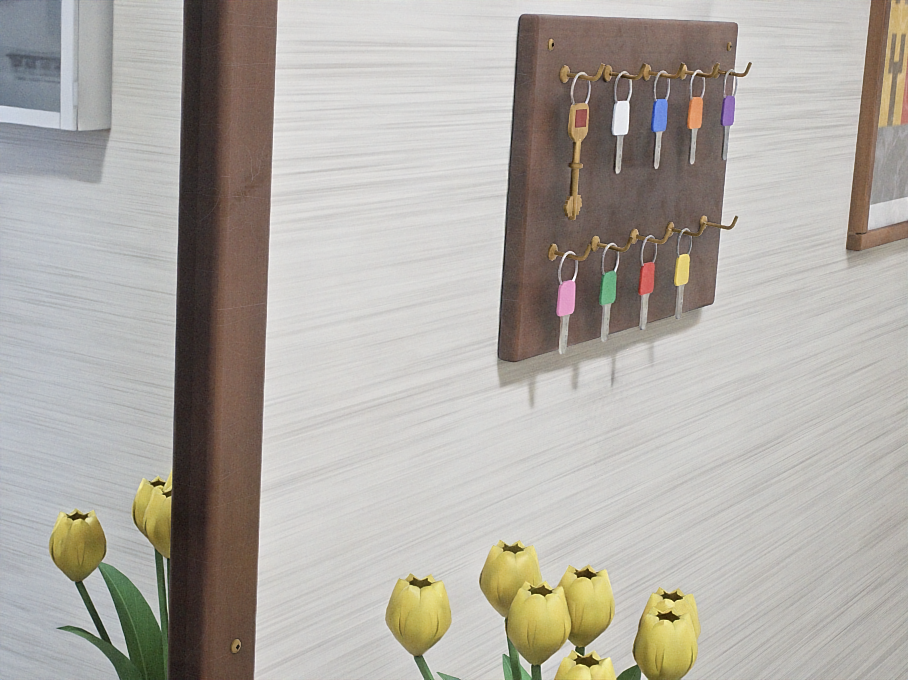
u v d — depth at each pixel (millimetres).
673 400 1472
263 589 1012
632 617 1470
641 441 1430
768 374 1653
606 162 1264
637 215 1322
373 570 1110
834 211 1740
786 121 1593
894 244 1921
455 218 1129
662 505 1487
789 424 1724
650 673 992
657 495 1475
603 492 1383
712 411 1549
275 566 1018
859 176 1766
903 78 1832
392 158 1056
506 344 1196
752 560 1694
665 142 1344
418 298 1106
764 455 1678
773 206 1598
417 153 1079
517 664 1052
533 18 1150
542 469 1288
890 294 1937
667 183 1358
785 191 1618
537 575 1042
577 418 1324
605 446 1373
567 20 1183
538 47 1154
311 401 1023
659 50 1310
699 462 1542
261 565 1006
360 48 1011
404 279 1089
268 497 1002
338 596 1080
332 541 1065
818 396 1785
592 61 1222
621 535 1425
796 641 1845
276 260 974
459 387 1166
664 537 1501
